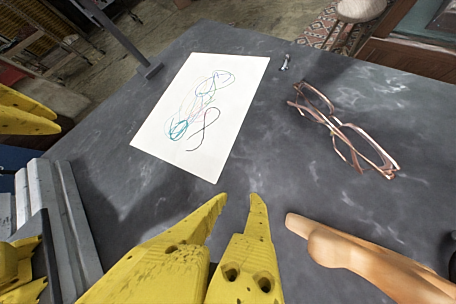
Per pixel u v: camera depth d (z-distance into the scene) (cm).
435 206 11.2
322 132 15.8
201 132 19.6
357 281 10.6
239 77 22.3
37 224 14.2
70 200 18.6
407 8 14.7
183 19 202.8
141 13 252.2
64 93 146.8
